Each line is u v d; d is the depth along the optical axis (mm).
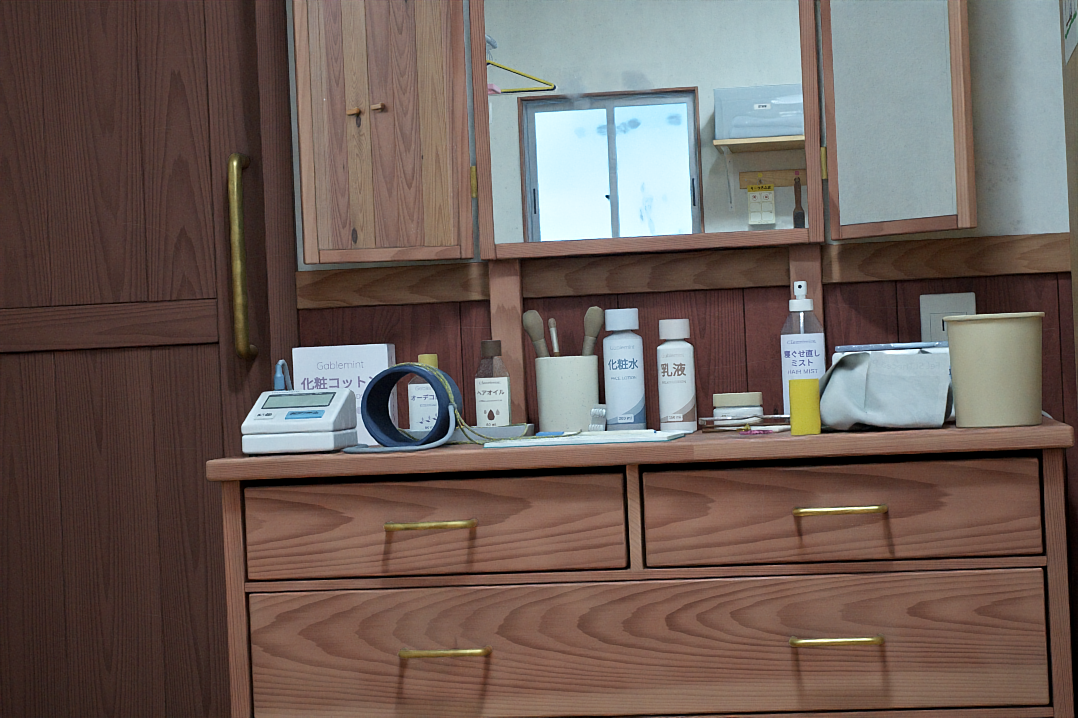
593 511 2799
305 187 3131
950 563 2747
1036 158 3157
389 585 2833
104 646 3434
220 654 3412
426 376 2872
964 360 2762
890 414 2785
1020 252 3143
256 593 2855
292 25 3288
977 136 3167
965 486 2743
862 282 3180
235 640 2855
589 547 2800
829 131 3115
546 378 3107
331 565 2840
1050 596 2731
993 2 3164
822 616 2764
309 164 3132
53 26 3442
